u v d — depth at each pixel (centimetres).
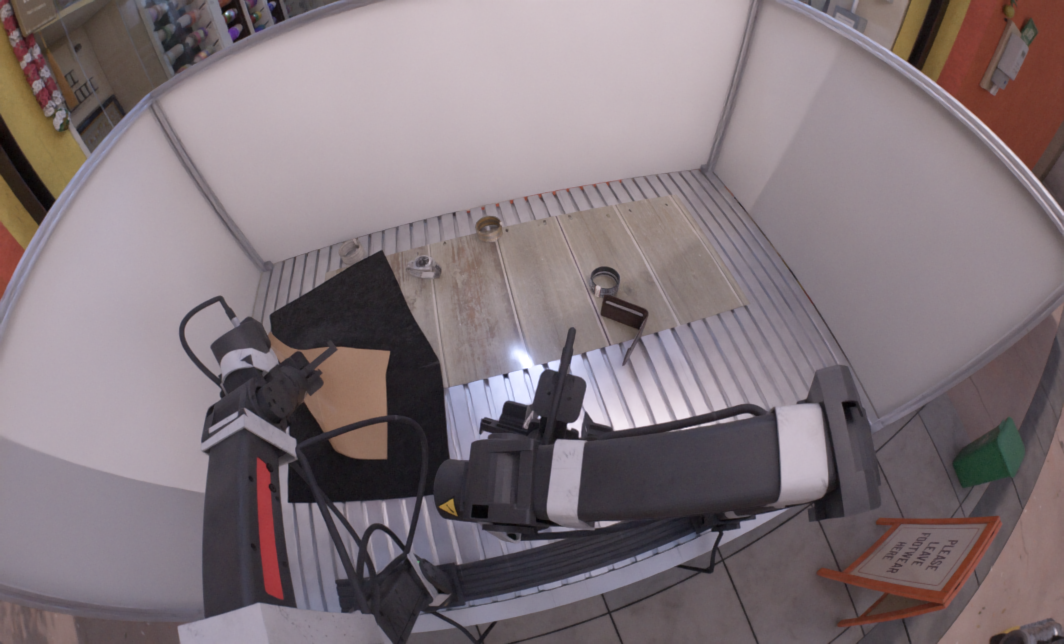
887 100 43.8
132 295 36.9
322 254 85.5
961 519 69.8
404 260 83.7
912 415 136.3
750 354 70.4
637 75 74.7
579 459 23.2
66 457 17.5
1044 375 135.8
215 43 97.2
